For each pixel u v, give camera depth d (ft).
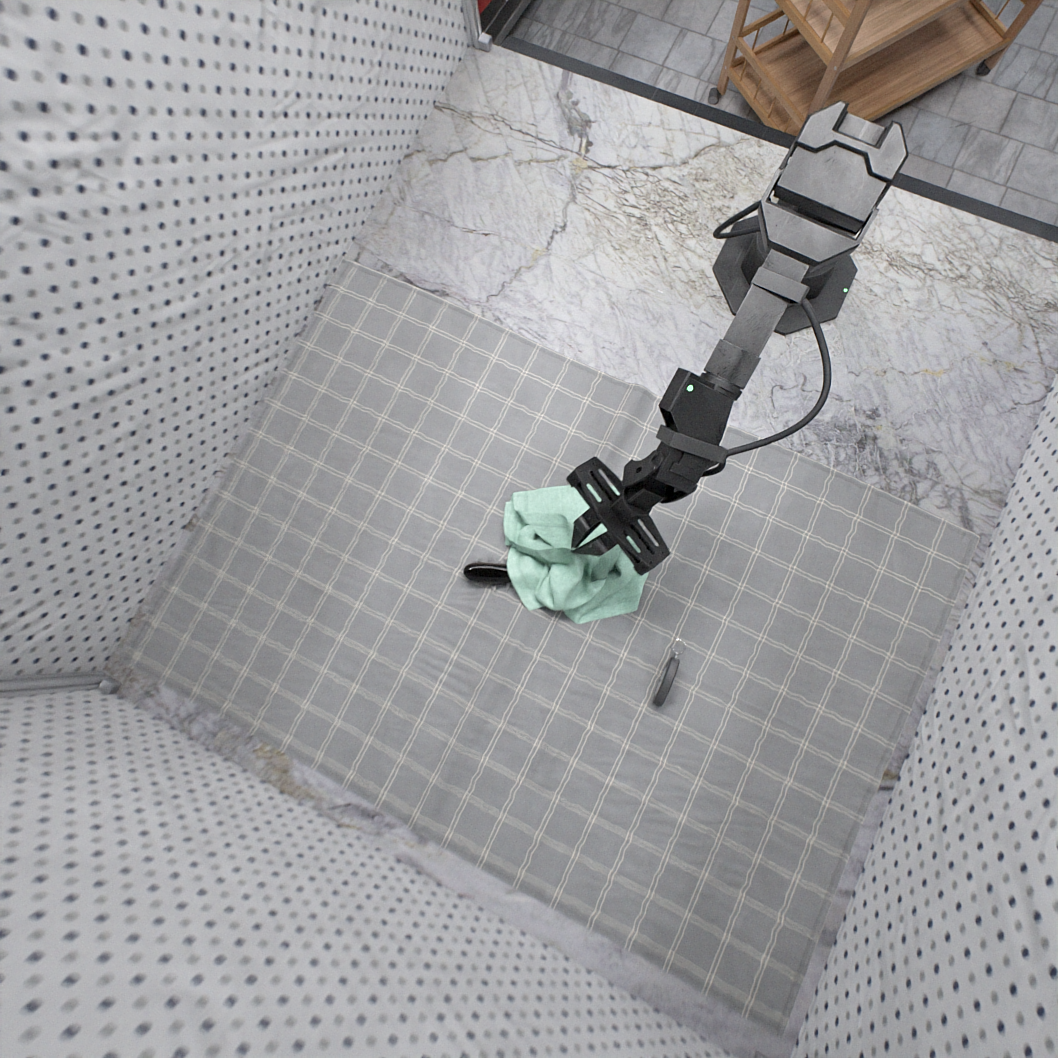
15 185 1.875
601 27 6.551
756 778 2.849
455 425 3.261
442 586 3.112
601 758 2.913
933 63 5.785
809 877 2.759
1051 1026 1.670
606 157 3.491
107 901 1.794
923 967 2.168
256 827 2.567
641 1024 2.541
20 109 1.807
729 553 3.042
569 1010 2.387
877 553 2.992
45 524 2.482
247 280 2.902
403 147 3.547
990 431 3.062
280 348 3.344
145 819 2.252
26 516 2.389
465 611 3.082
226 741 3.051
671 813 2.848
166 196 2.335
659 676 2.961
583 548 2.705
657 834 2.836
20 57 1.757
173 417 2.856
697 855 2.808
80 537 2.669
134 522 2.920
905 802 2.676
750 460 3.118
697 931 2.752
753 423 3.154
